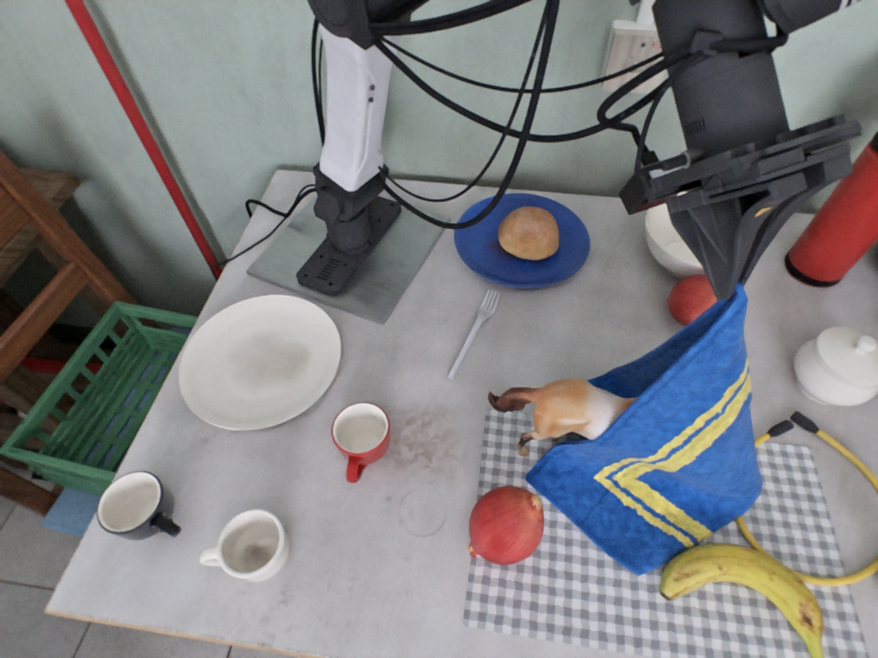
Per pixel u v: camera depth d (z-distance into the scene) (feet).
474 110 2.618
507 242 2.461
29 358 4.202
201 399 2.059
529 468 1.921
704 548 1.669
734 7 0.988
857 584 1.689
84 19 2.341
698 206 1.194
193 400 2.042
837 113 2.381
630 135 2.608
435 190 2.857
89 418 3.076
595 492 1.854
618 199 2.800
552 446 1.972
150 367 3.404
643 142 1.038
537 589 1.685
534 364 2.192
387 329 2.306
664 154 2.665
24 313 2.703
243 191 3.273
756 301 2.381
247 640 1.612
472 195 2.830
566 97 2.498
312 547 1.771
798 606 1.577
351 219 2.355
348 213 2.206
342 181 2.071
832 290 2.415
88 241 3.892
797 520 1.805
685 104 1.084
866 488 1.872
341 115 1.851
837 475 1.901
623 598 1.667
